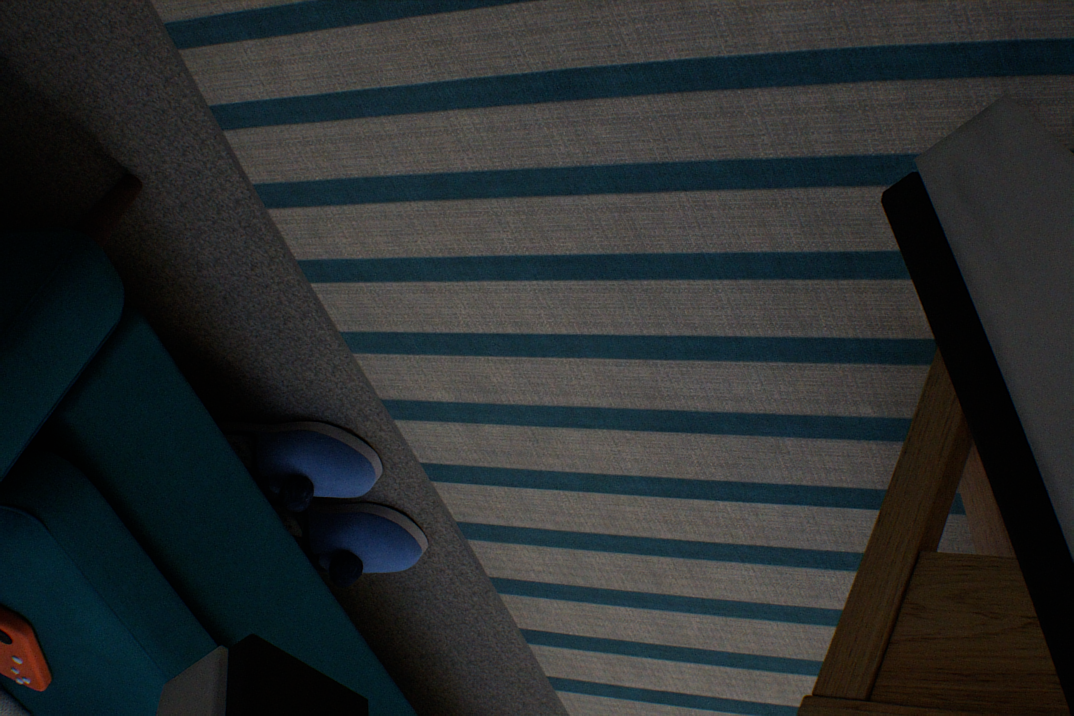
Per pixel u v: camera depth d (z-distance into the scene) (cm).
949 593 131.5
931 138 139.6
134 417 182.4
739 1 137.6
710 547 195.1
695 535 194.6
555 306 175.3
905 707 123.8
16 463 170.9
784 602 197.2
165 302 204.6
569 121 155.4
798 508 183.3
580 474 194.9
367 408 203.2
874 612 132.3
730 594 200.5
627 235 163.3
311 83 165.5
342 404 204.8
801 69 140.1
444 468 205.4
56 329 169.1
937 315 5.7
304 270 188.0
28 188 199.2
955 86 134.7
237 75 169.0
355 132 168.2
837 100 140.9
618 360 177.4
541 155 160.1
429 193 170.4
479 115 159.5
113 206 185.0
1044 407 5.1
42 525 167.6
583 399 184.6
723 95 145.7
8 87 186.3
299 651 206.8
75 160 191.1
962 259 5.7
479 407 193.4
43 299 168.7
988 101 134.3
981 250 5.7
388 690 222.4
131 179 188.1
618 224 162.7
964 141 6.1
